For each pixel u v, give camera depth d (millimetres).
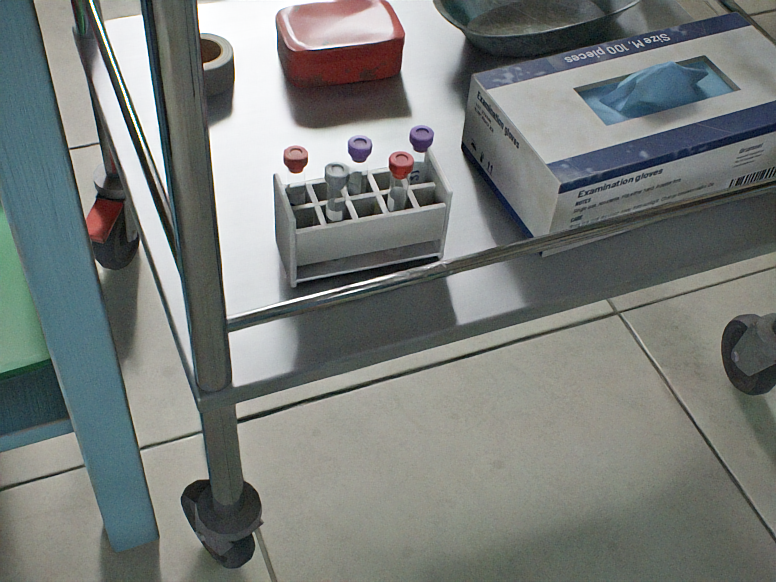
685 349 971
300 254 634
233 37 829
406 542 819
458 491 853
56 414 666
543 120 678
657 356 963
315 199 640
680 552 830
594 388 933
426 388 921
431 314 650
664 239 709
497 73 708
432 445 881
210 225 499
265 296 650
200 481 767
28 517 811
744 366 909
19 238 525
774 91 716
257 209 701
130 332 940
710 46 747
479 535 828
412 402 909
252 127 758
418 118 777
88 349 608
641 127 680
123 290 972
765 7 1375
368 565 804
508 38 801
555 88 702
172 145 455
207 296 534
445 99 795
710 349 973
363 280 665
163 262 663
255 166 730
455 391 921
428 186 655
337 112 776
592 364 952
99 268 989
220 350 573
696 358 965
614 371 948
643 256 697
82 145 1104
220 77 770
